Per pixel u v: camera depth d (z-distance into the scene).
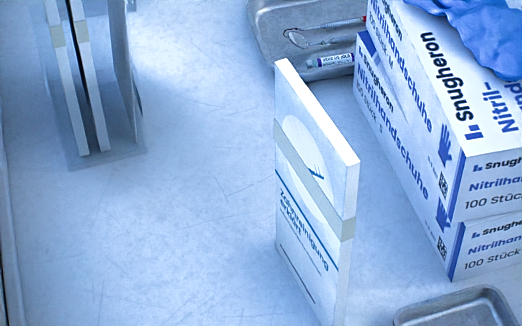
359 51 0.826
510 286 0.731
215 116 0.858
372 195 0.795
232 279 0.741
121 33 0.774
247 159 0.823
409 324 0.708
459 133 0.637
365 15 0.937
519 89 0.665
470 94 0.662
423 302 0.704
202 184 0.806
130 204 0.792
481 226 0.684
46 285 0.739
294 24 0.940
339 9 0.954
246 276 0.742
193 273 0.745
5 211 0.769
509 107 0.653
